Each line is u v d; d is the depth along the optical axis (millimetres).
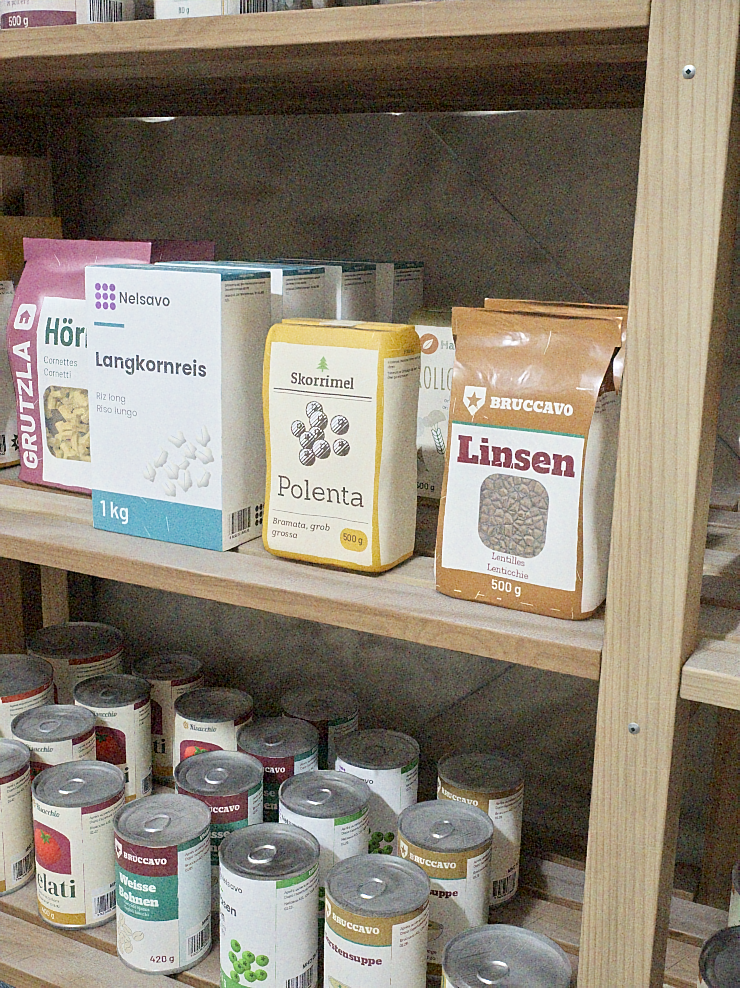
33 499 878
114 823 865
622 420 569
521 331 646
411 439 729
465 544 665
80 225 1254
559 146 988
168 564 727
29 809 973
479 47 606
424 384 867
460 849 842
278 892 806
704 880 999
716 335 555
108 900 925
